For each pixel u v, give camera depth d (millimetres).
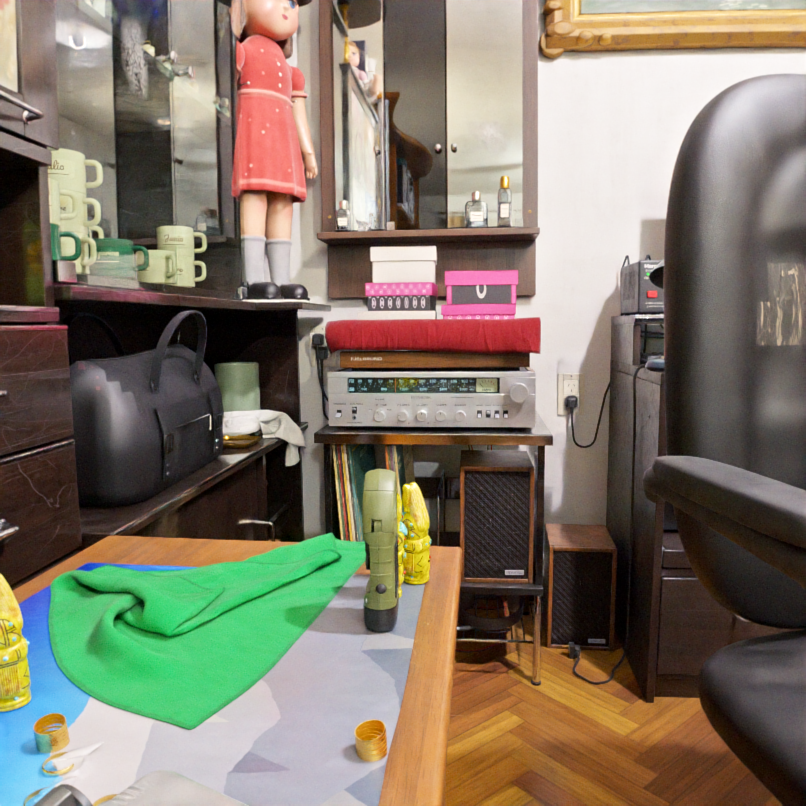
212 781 370
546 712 1384
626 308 1701
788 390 671
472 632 1761
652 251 1820
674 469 582
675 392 675
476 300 1572
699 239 657
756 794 1109
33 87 784
